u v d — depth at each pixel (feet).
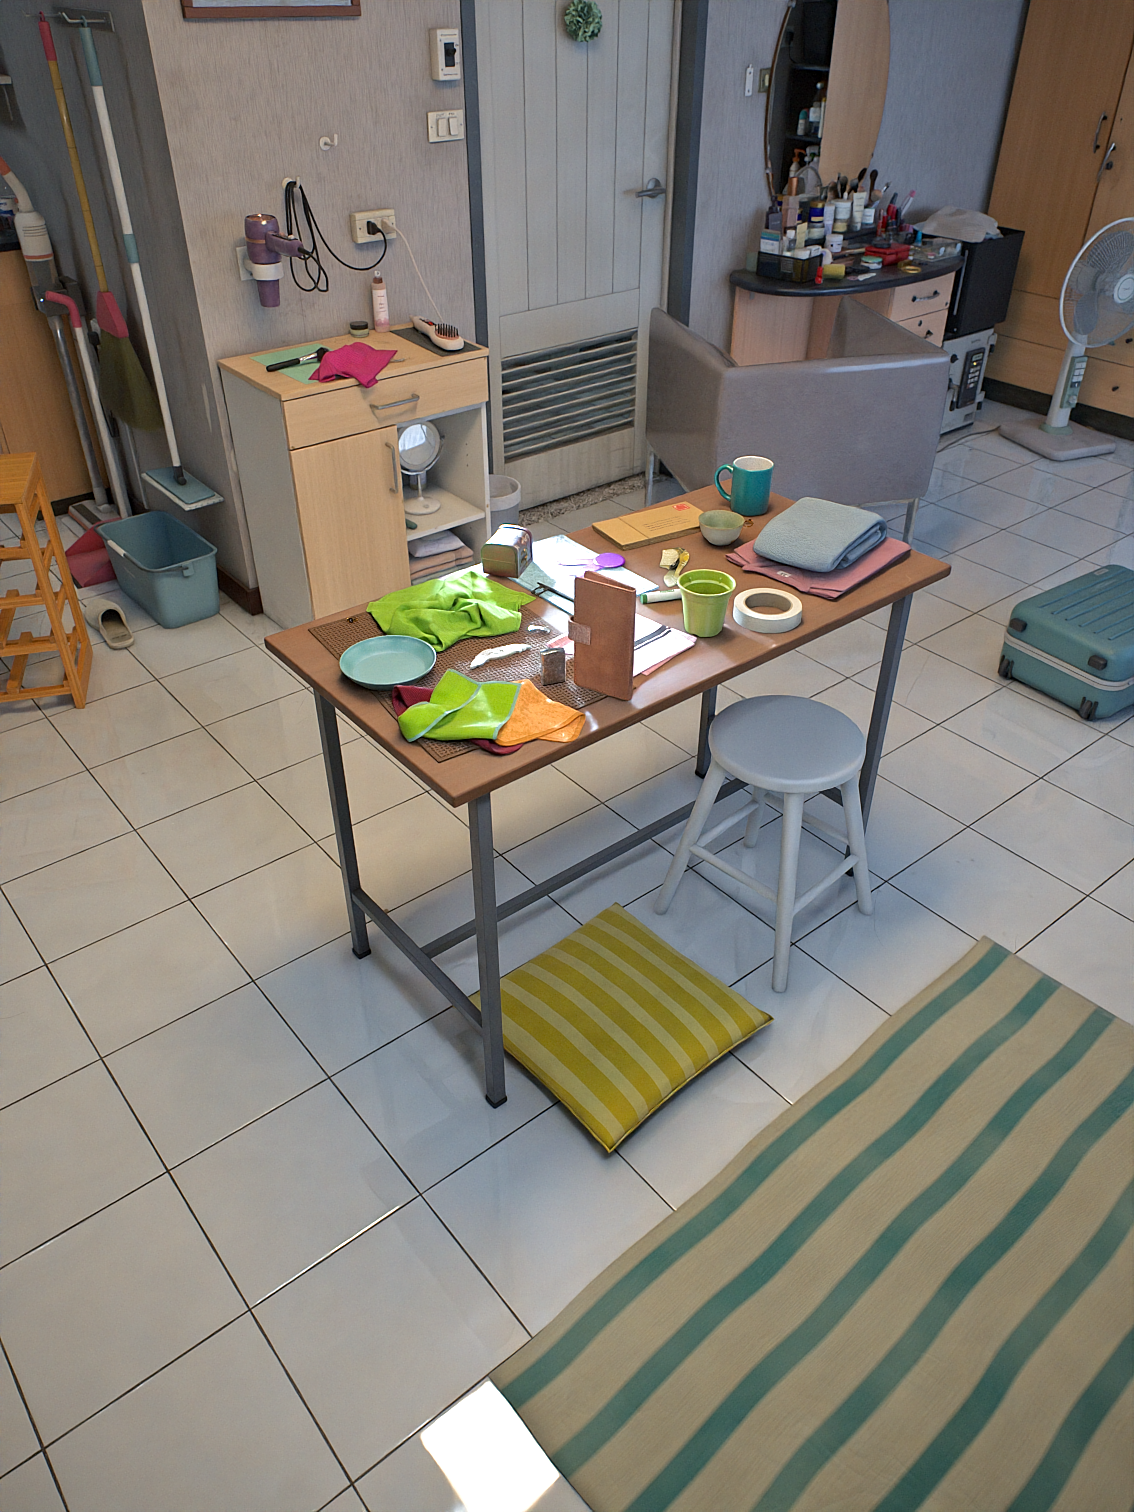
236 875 8.056
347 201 9.938
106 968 7.318
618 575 6.580
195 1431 5.037
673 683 5.635
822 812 8.667
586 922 7.676
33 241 11.094
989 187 15.601
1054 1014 6.995
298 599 10.381
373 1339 5.370
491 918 5.609
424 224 10.501
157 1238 5.788
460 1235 5.804
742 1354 5.304
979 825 8.544
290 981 7.229
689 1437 5.007
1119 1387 5.192
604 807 8.709
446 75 9.849
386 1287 5.578
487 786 4.981
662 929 7.623
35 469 9.346
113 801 8.752
